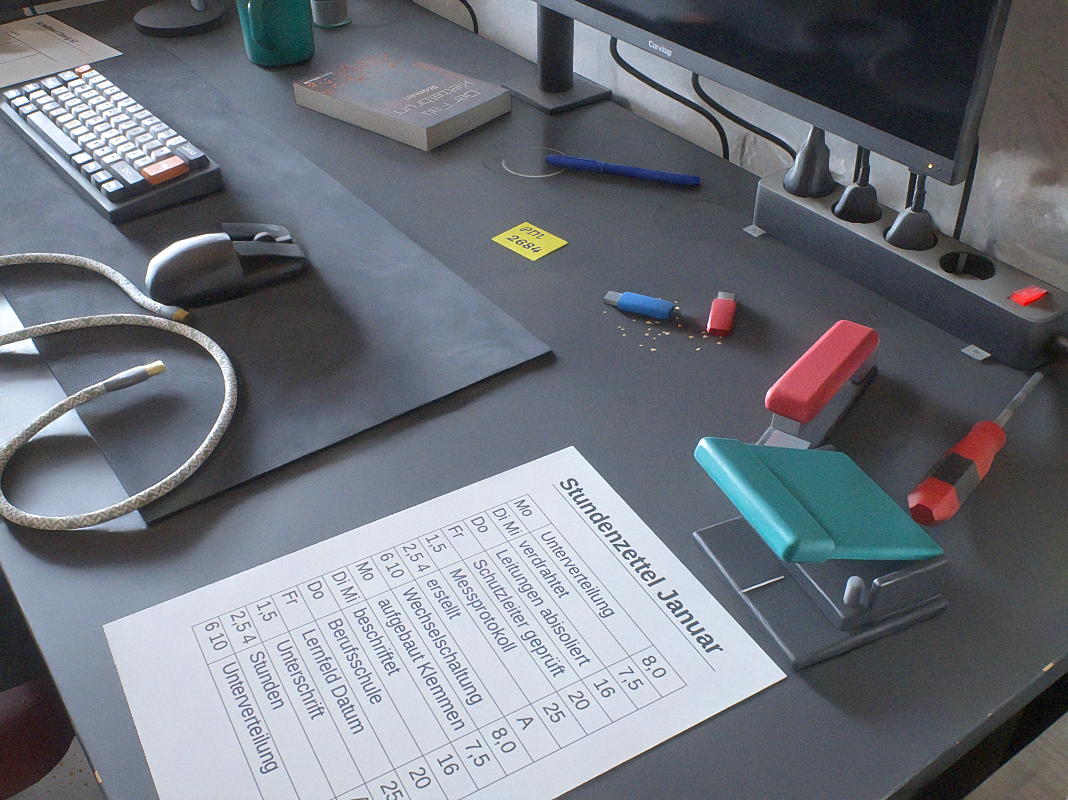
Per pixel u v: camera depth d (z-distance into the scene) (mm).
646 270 864
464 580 605
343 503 657
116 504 645
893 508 581
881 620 566
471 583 603
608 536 631
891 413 718
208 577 610
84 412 725
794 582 590
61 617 589
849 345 704
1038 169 795
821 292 835
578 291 841
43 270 871
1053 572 605
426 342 784
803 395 648
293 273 847
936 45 630
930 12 625
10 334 787
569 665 558
